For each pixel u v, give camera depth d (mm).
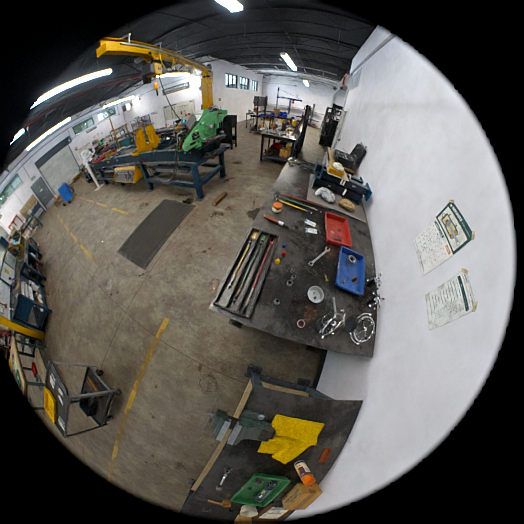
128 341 1334
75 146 3529
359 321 793
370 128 1382
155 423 819
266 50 2262
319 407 521
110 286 1687
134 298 1647
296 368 1344
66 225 2432
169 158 2179
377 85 806
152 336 1426
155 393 1054
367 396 522
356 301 869
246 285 914
